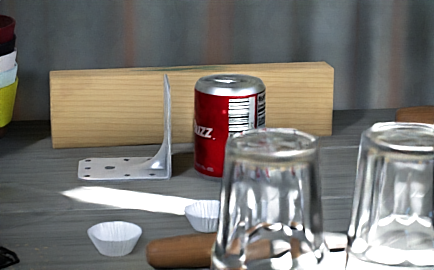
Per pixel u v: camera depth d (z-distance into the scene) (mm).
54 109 1046
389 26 1272
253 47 1254
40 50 1196
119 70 1075
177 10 1221
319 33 1265
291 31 1244
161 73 1064
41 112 1214
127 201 911
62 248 802
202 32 1235
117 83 1054
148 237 830
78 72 1064
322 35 1264
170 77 1065
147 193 932
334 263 784
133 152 1052
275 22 1241
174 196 926
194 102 974
